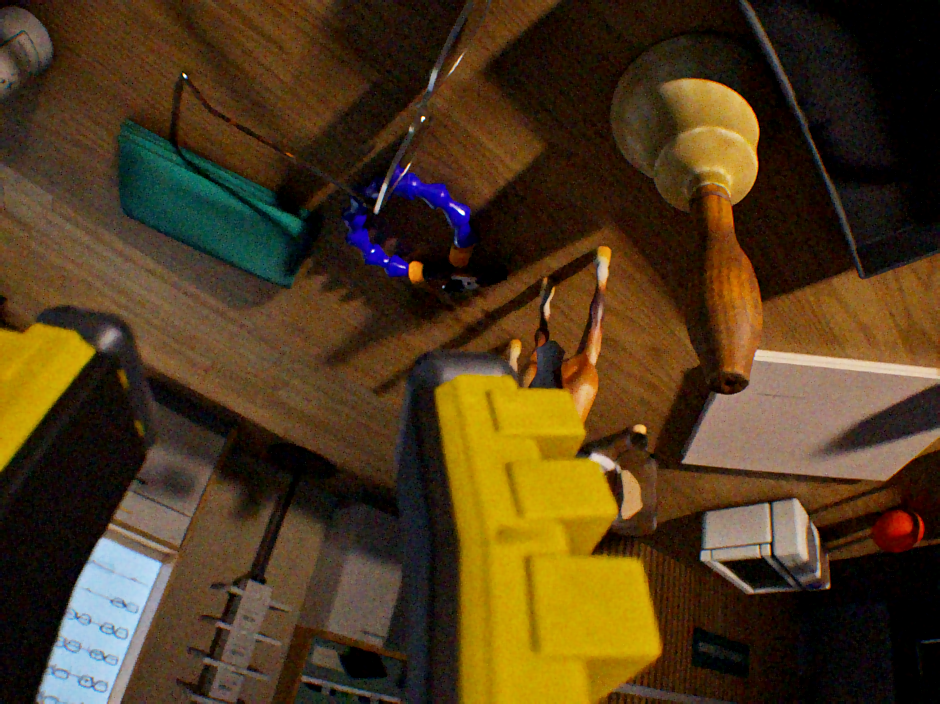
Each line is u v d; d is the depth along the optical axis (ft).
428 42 0.762
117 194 1.176
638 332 1.225
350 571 9.322
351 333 1.476
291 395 7.515
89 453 0.170
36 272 6.228
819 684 11.111
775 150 0.776
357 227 1.073
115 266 5.724
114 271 5.816
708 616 6.835
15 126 1.032
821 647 11.588
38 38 0.799
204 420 8.766
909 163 0.705
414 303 1.306
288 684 8.622
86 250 5.570
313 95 0.876
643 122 0.724
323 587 9.521
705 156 0.631
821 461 1.468
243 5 0.748
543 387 0.736
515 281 1.173
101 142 1.040
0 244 5.841
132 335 0.194
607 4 0.660
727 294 0.495
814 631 11.957
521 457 0.177
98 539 0.181
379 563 9.761
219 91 0.894
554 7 0.680
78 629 7.012
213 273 1.372
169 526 7.656
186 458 8.193
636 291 1.117
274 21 0.766
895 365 1.100
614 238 1.013
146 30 0.801
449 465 0.174
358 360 1.588
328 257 1.231
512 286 1.188
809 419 1.305
